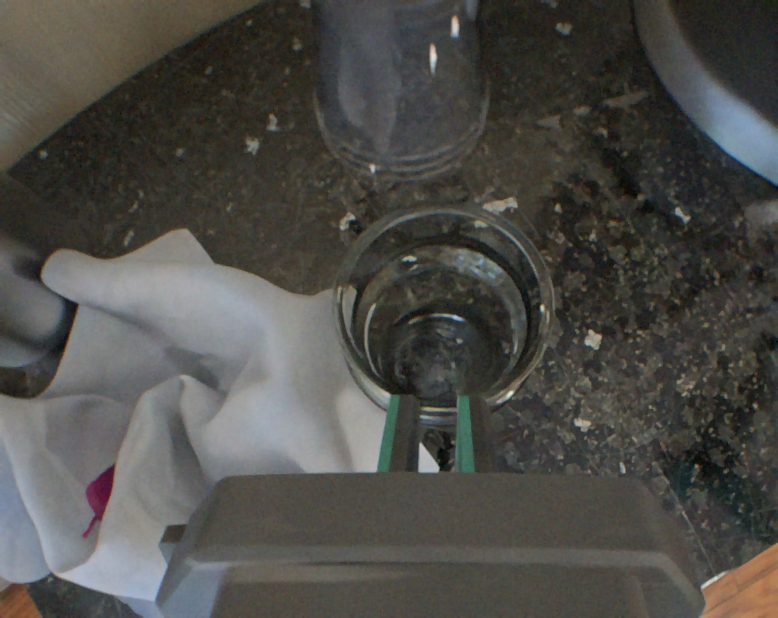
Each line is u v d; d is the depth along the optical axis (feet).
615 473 1.015
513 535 0.356
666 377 0.981
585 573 0.350
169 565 0.385
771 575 4.037
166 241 0.845
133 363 0.904
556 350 0.961
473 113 0.847
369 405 0.947
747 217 0.915
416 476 0.387
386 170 0.866
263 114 0.818
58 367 0.896
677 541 0.404
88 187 0.817
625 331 0.959
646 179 0.892
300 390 0.727
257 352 0.764
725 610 4.070
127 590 0.760
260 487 0.377
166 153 0.819
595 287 0.938
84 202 0.824
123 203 0.835
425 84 0.826
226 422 0.737
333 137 0.842
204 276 0.690
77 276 0.683
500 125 0.855
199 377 0.905
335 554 0.345
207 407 0.804
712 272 0.939
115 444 0.875
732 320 0.962
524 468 1.004
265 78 0.798
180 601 0.370
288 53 0.787
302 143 0.840
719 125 0.831
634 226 0.914
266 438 0.746
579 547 0.352
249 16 0.755
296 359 0.712
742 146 0.844
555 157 0.876
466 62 0.818
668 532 0.392
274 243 0.884
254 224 0.872
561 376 0.972
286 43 0.781
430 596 0.334
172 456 0.843
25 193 0.643
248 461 0.792
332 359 0.827
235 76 0.791
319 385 0.758
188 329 0.800
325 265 0.901
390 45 0.799
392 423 0.511
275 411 0.723
